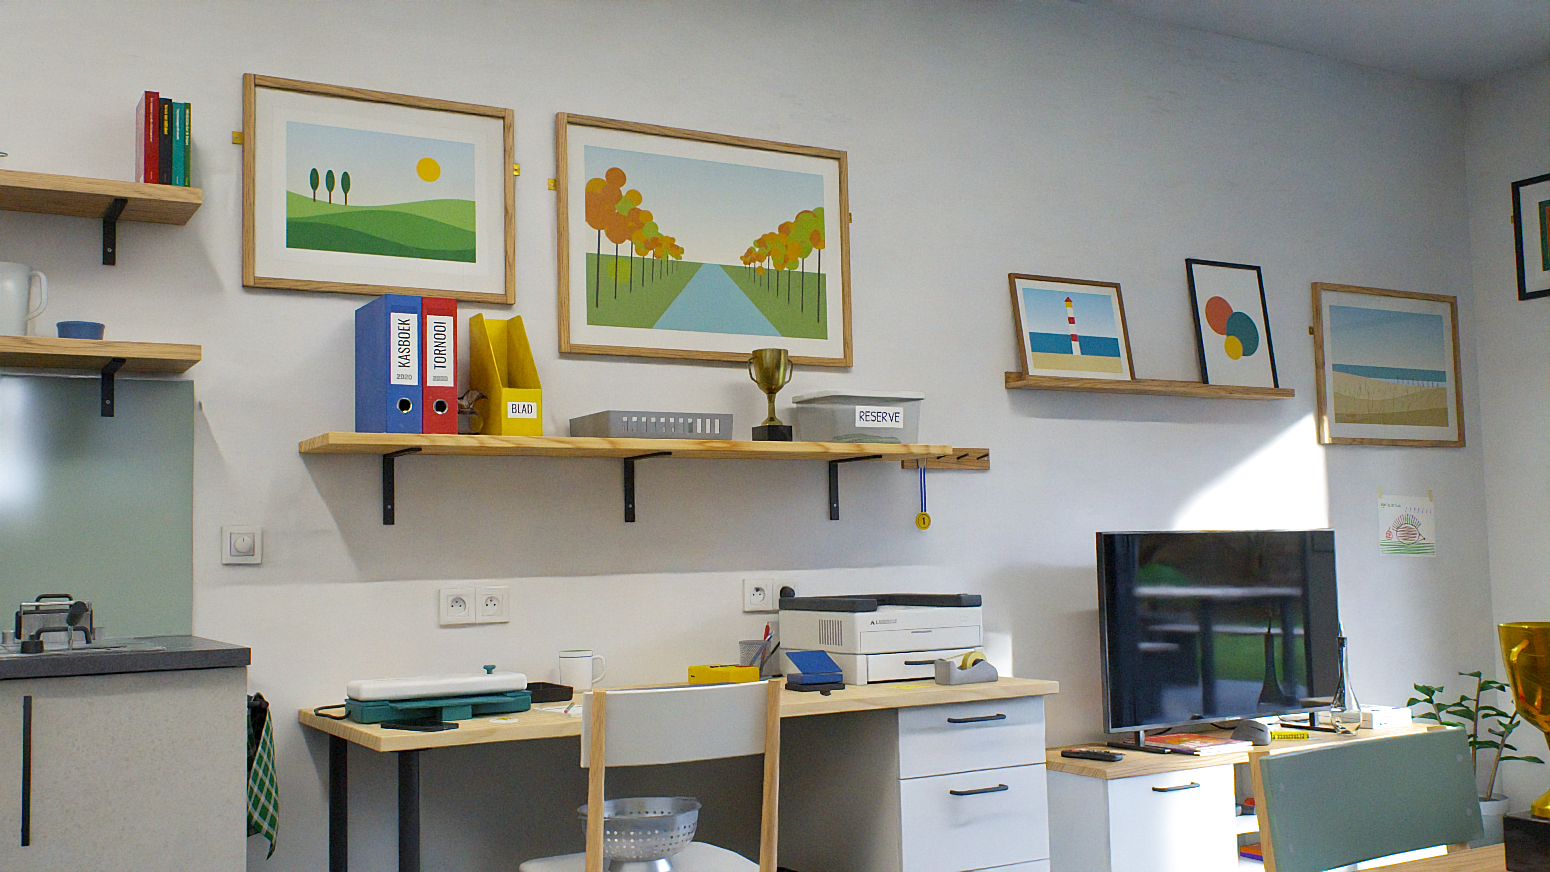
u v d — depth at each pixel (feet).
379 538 11.074
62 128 10.205
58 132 10.191
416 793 9.071
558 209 11.955
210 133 10.694
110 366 9.843
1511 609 17.391
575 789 11.691
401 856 9.023
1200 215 15.673
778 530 12.799
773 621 12.704
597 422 11.350
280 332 10.831
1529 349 17.259
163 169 10.053
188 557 10.370
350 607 10.928
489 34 11.826
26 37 10.137
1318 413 16.330
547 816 11.558
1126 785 12.737
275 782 9.110
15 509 9.855
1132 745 13.807
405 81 11.450
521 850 11.433
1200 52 15.866
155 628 10.228
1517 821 4.416
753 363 12.375
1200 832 13.123
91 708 8.223
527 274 11.828
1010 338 14.252
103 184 9.629
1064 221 14.713
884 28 13.789
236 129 10.787
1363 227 16.976
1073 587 14.402
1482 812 15.387
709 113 12.780
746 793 12.444
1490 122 17.739
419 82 11.505
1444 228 17.715
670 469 12.326
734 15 12.983
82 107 10.279
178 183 10.107
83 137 10.268
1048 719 14.120
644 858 9.187
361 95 11.188
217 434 10.556
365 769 10.890
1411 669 16.793
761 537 12.709
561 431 11.868
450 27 11.667
